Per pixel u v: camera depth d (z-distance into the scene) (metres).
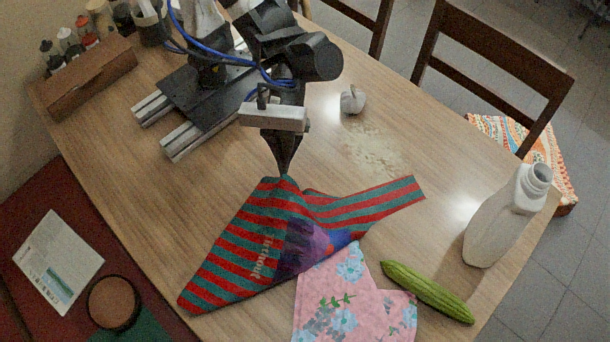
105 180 0.772
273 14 0.564
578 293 1.320
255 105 0.544
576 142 1.712
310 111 0.862
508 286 0.653
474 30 0.962
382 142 0.818
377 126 0.841
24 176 1.110
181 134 0.789
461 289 0.655
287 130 0.585
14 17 0.801
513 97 1.855
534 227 0.713
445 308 0.611
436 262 0.683
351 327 0.598
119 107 0.875
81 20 0.898
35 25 0.863
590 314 1.269
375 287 0.644
